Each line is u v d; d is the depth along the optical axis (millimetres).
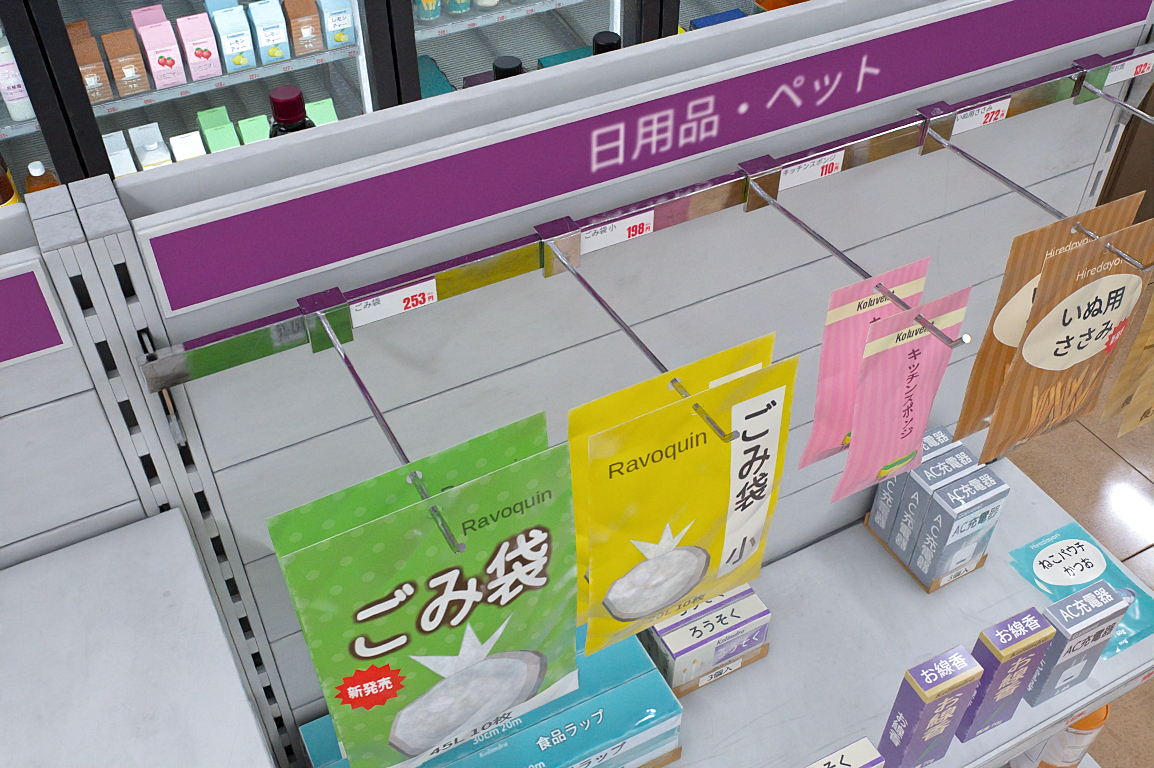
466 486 603
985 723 1077
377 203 712
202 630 710
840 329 746
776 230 915
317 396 791
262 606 899
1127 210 807
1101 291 793
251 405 768
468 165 727
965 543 1183
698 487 696
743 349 687
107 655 696
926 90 897
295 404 786
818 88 834
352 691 658
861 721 1104
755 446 705
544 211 786
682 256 881
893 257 1014
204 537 822
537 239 757
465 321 814
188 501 794
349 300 711
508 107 778
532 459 616
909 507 1194
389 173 702
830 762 996
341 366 785
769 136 841
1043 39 922
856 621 1188
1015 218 1068
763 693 1126
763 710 1113
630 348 919
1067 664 1075
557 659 749
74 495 744
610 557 702
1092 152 1062
